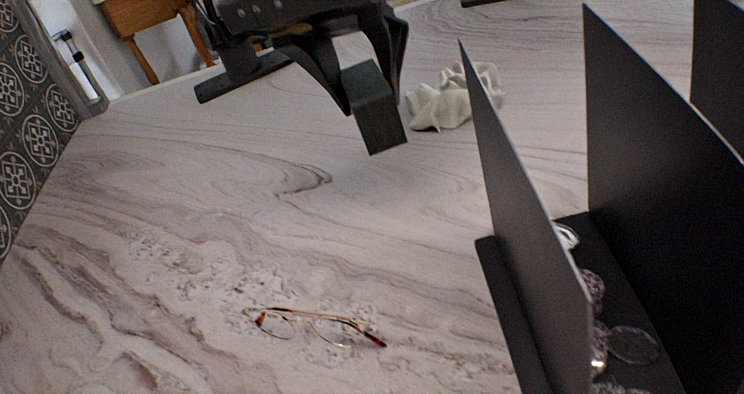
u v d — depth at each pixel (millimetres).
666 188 310
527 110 650
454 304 468
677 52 653
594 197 464
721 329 274
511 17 845
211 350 508
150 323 559
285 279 551
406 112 724
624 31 723
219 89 932
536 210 248
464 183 583
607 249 456
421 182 605
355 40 949
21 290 673
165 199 732
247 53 920
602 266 445
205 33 865
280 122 803
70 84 987
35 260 717
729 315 261
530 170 569
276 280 553
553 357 328
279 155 734
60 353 562
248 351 494
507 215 364
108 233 710
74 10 1675
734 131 363
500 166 331
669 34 688
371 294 503
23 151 848
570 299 226
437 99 654
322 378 450
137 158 848
